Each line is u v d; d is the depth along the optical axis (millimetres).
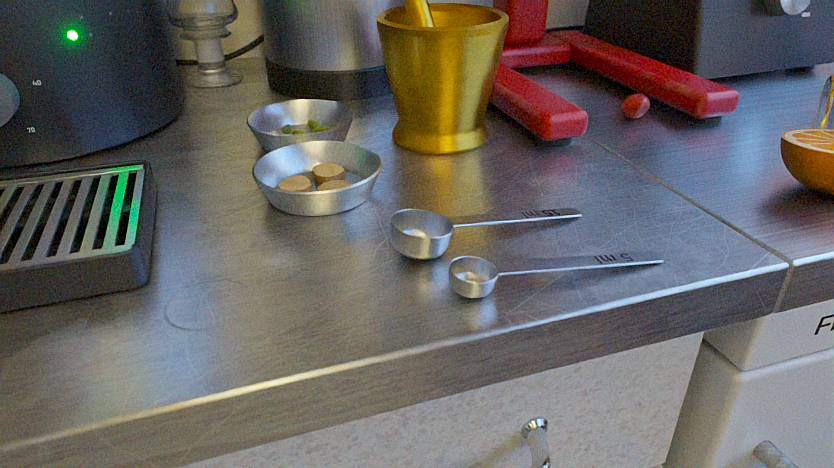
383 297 319
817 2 641
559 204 409
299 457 350
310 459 353
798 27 644
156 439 259
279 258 353
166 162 476
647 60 618
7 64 424
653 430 458
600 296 318
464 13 507
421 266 344
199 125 548
